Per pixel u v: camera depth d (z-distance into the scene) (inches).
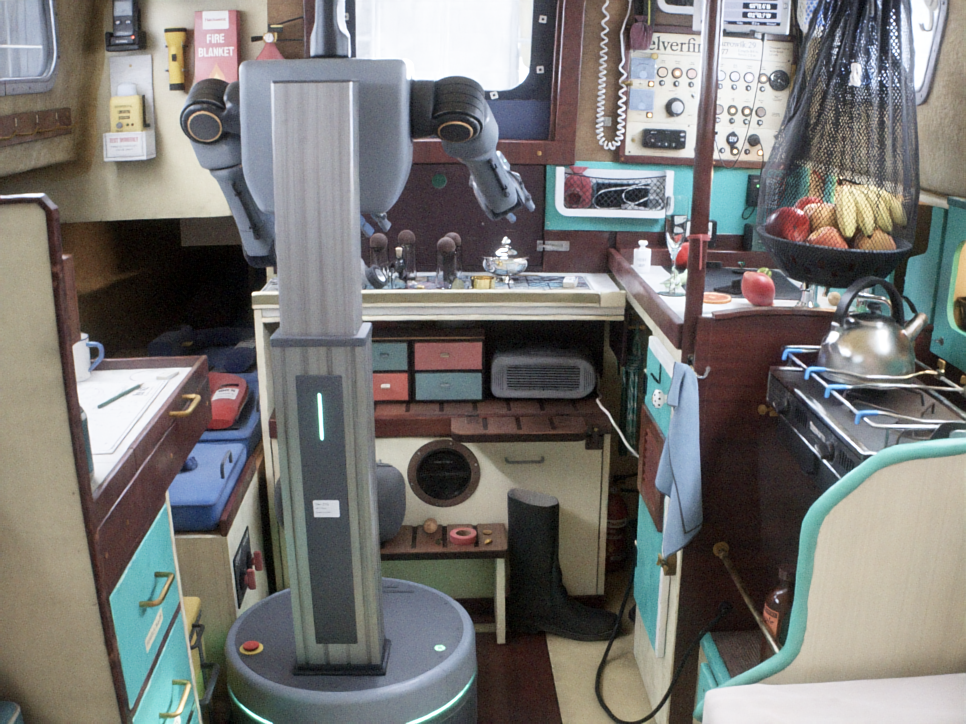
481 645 103.31
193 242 121.04
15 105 78.04
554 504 102.61
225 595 86.93
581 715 92.94
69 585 51.49
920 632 60.44
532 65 100.87
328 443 71.08
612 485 116.35
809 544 56.83
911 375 67.57
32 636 52.31
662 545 84.73
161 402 69.36
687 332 75.07
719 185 106.98
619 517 116.85
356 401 70.38
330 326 68.49
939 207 74.71
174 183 98.82
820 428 64.46
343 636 77.23
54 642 52.64
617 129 103.42
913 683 59.46
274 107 62.33
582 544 107.64
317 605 75.97
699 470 76.47
